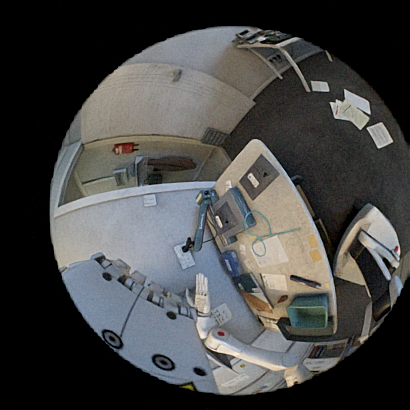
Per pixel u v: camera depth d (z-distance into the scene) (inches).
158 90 17.08
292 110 30.44
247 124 47.47
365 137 13.56
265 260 19.37
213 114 39.99
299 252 14.59
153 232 22.38
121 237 16.57
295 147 35.31
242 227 18.85
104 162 27.80
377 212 10.87
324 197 31.75
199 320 11.13
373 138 10.71
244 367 10.82
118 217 17.56
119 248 15.26
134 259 16.75
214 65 17.03
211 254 28.99
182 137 46.30
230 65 18.45
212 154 71.12
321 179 31.37
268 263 18.97
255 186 17.80
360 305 14.31
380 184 13.90
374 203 17.08
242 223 18.69
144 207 23.19
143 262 17.84
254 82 29.81
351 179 23.03
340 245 21.33
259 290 20.47
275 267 18.00
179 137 45.04
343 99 12.32
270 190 16.67
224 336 9.27
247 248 22.20
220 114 41.39
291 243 15.43
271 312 19.43
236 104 38.29
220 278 26.91
